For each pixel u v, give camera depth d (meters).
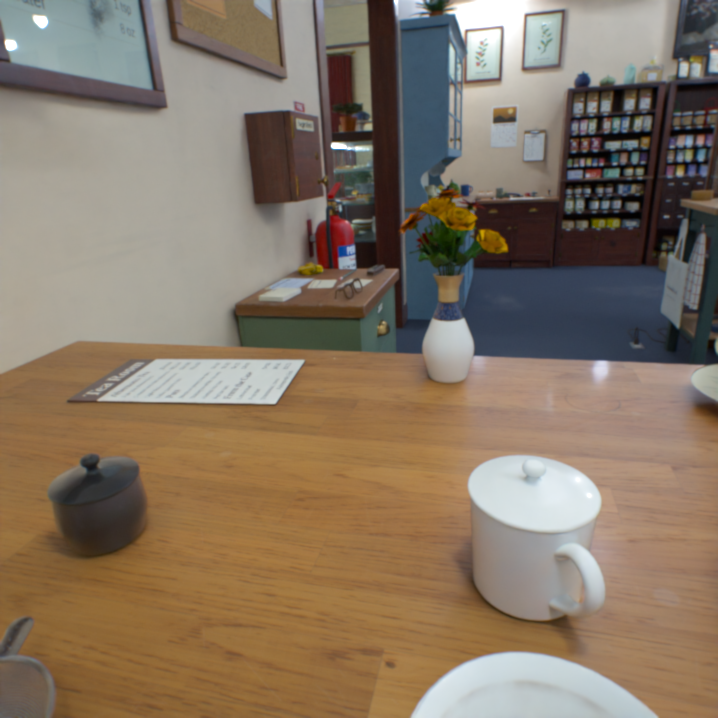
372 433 0.518
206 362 0.729
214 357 0.753
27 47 0.767
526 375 0.638
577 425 0.514
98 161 0.924
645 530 0.367
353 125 3.865
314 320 1.369
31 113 0.789
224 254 1.362
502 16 5.440
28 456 0.507
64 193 0.855
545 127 5.700
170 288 1.142
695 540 0.356
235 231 1.413
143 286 1.055
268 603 0.321
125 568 0.356
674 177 5.302
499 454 0.471
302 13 1.810
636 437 0.488
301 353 0.752
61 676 0.281
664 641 0.284
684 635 0.287
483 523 0.294
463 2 5.479
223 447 0.506
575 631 0.292
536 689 0.219
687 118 5.146
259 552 0.365
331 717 0.253
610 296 4.530
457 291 0.602
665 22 5.138
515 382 0.620
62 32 0.827
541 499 0.288
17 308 0.779
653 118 5.366
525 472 0.298
